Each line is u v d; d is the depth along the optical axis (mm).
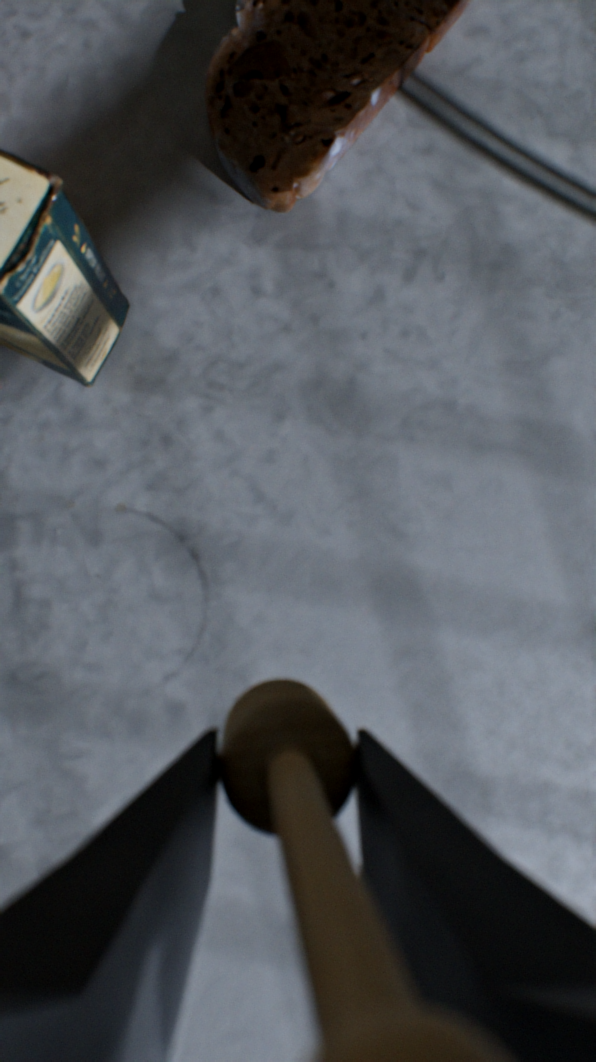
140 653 278
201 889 105
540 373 284
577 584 278
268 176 274
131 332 287
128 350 287
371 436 283
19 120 294
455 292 287
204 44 296
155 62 296
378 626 278
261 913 270
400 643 277
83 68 296
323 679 276
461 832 90
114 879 81
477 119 293
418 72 294
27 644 278
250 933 269
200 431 284
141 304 288
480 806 272
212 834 112
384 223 290
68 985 66
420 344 286
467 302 287
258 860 271
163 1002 90
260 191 273
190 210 291
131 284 289
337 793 114
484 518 280
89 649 278
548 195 290
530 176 291
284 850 76
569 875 270
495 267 288
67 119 294
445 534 280
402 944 91
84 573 280
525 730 274
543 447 282
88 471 283
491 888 80
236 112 277
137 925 78
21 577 280
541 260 288
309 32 283
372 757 110
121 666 277
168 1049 93
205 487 282
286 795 90
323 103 282
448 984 76
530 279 287
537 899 78
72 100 295
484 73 294
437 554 279
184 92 295
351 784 115
